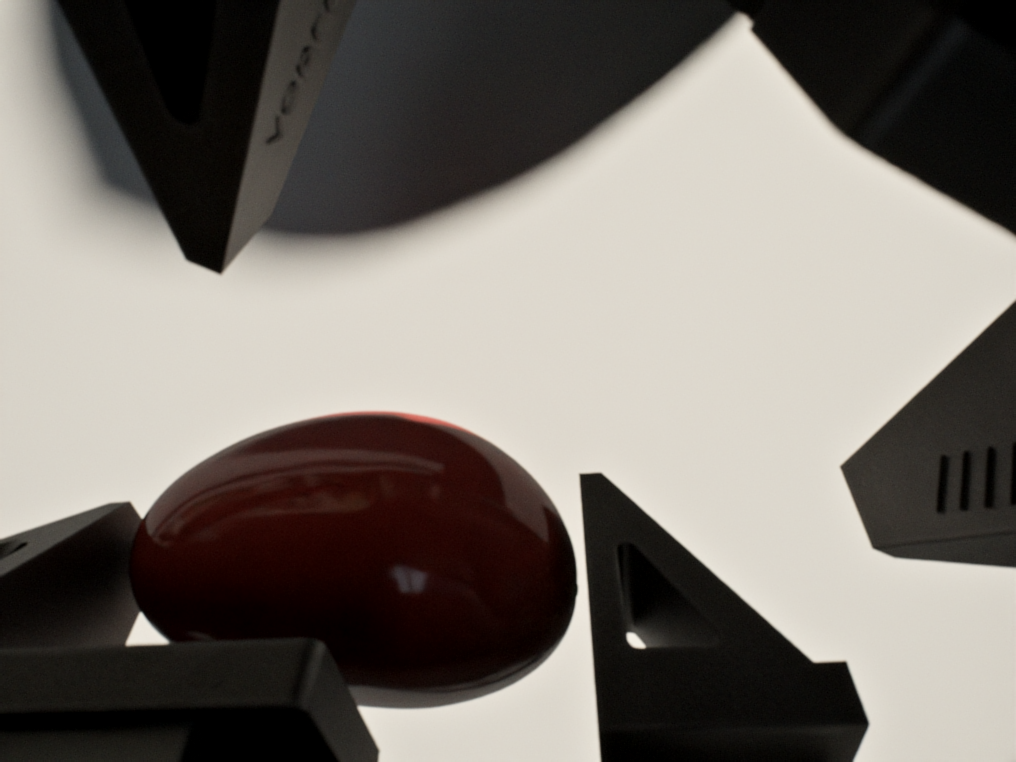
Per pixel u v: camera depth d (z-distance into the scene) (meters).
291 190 0.205
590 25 0.204
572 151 0.204
